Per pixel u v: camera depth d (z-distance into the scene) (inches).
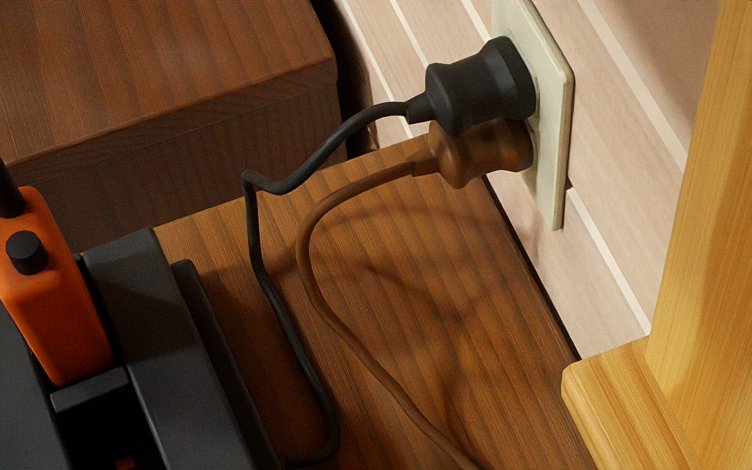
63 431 24.66
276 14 38.41
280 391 26.97
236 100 37.55
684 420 19.92
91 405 24.77
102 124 36.85
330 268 28.29
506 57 22.66
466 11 26.16
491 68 22.69
